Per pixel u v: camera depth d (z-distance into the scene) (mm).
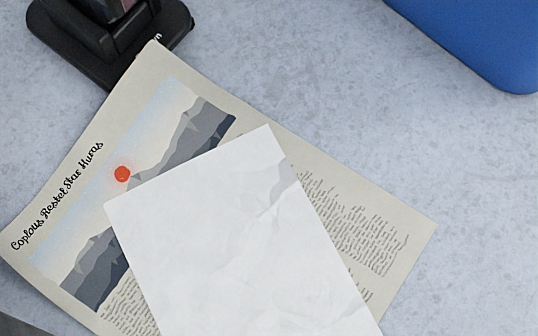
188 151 654
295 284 620
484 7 594
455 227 636
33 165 651
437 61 680
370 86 673
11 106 667
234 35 688
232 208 639
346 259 627
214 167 649
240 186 645
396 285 620
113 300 615
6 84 673
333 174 648
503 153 655
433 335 610
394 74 677
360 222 636
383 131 661
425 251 630
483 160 653
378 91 672
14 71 677
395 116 665
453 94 671
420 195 644
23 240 623
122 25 639
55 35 670
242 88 672
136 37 667
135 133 656
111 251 628
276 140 657
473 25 622
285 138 658
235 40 686
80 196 642
